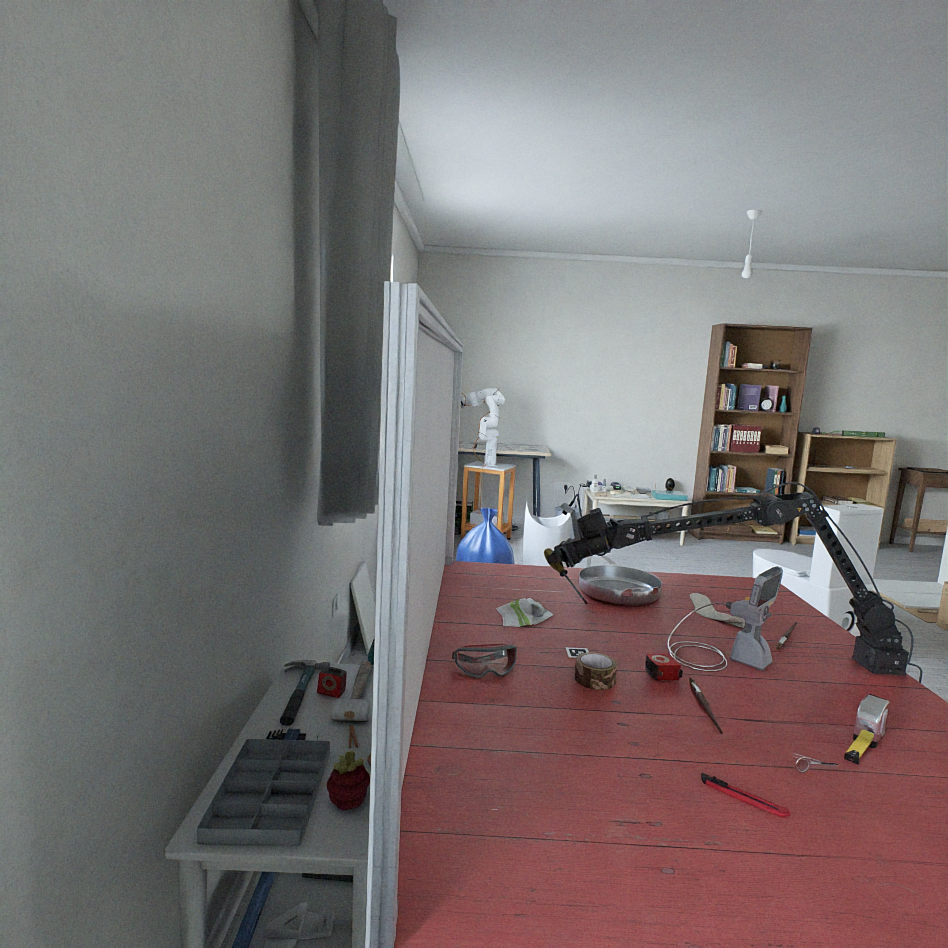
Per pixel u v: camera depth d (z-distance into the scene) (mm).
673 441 6210
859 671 1732
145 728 1210
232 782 1385
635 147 3104
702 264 5882
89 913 1060
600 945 860
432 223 4965
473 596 2137
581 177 3615
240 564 1666
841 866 1027
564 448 6224
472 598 2117
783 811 1137
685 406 6154
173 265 1224
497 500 6312
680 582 2401
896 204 3856
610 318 6017
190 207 1283
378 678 767
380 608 752
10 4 788
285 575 2088
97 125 968
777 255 5528
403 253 4801
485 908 908
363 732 1643
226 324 1493
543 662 1679
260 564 1828
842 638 1952
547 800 1141
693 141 2991
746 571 5141
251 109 1587
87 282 960
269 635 1950
